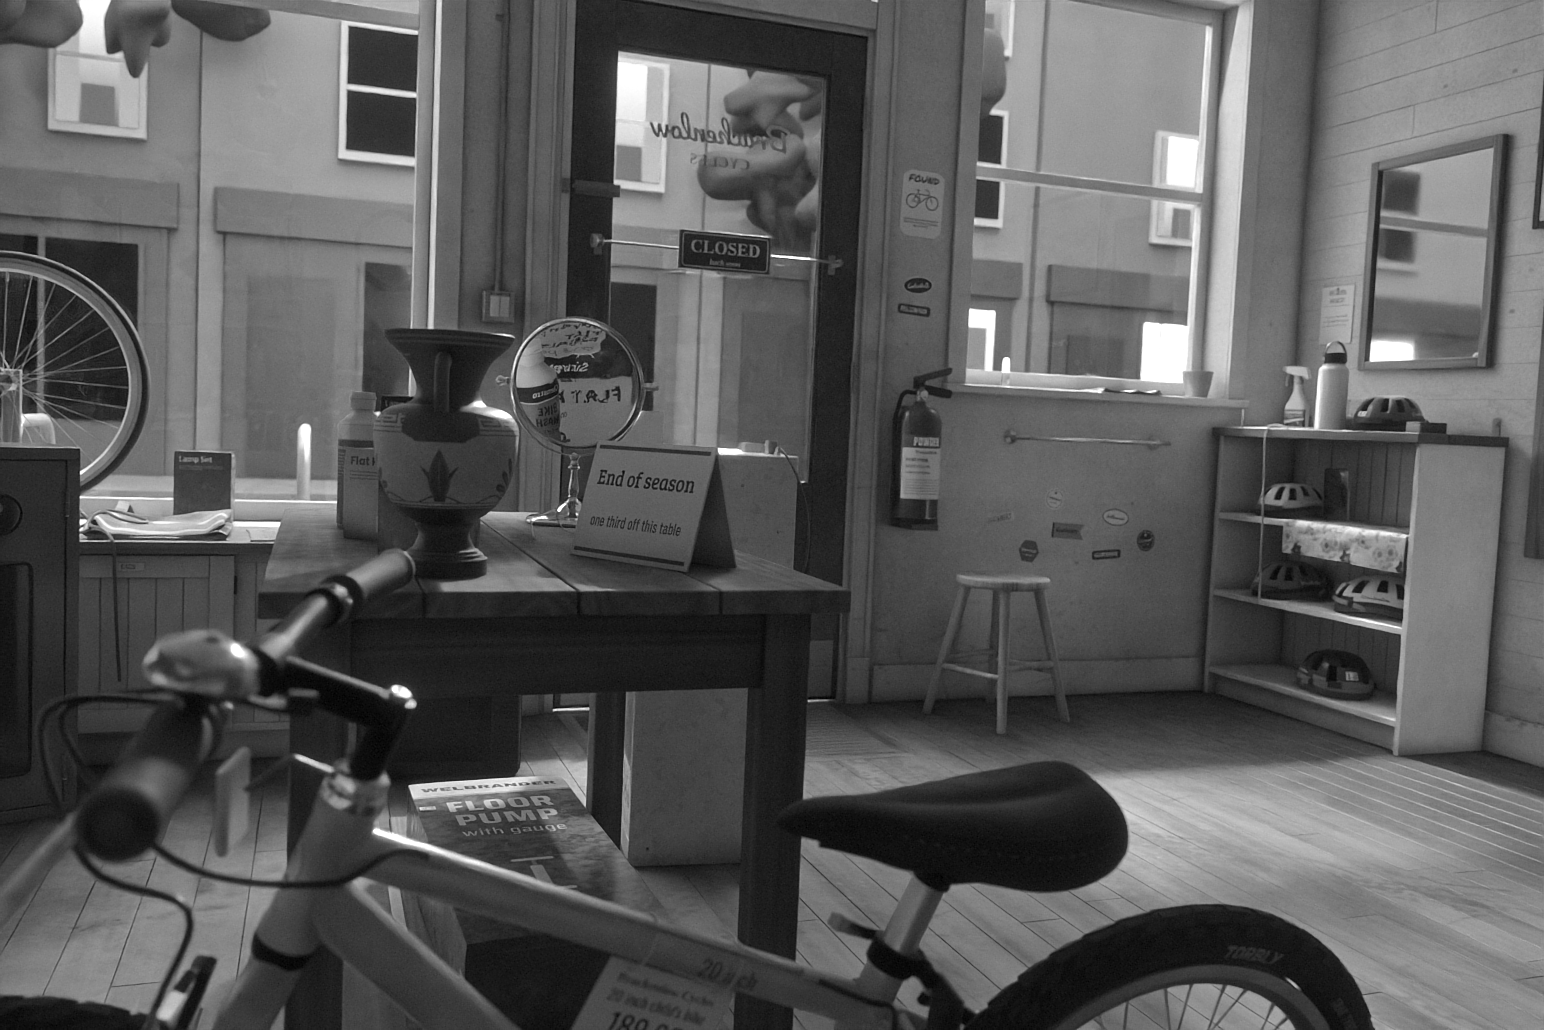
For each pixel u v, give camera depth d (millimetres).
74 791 2723
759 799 1407
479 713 3085
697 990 934
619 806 2250
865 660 4123
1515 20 3819
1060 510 4362
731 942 937
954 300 4150
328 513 2050
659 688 1368
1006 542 4299
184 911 727
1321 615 4044
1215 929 1071
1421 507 3708
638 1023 925
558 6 3651
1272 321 4606
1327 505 4291
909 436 3985
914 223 4098
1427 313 4085
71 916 2185
